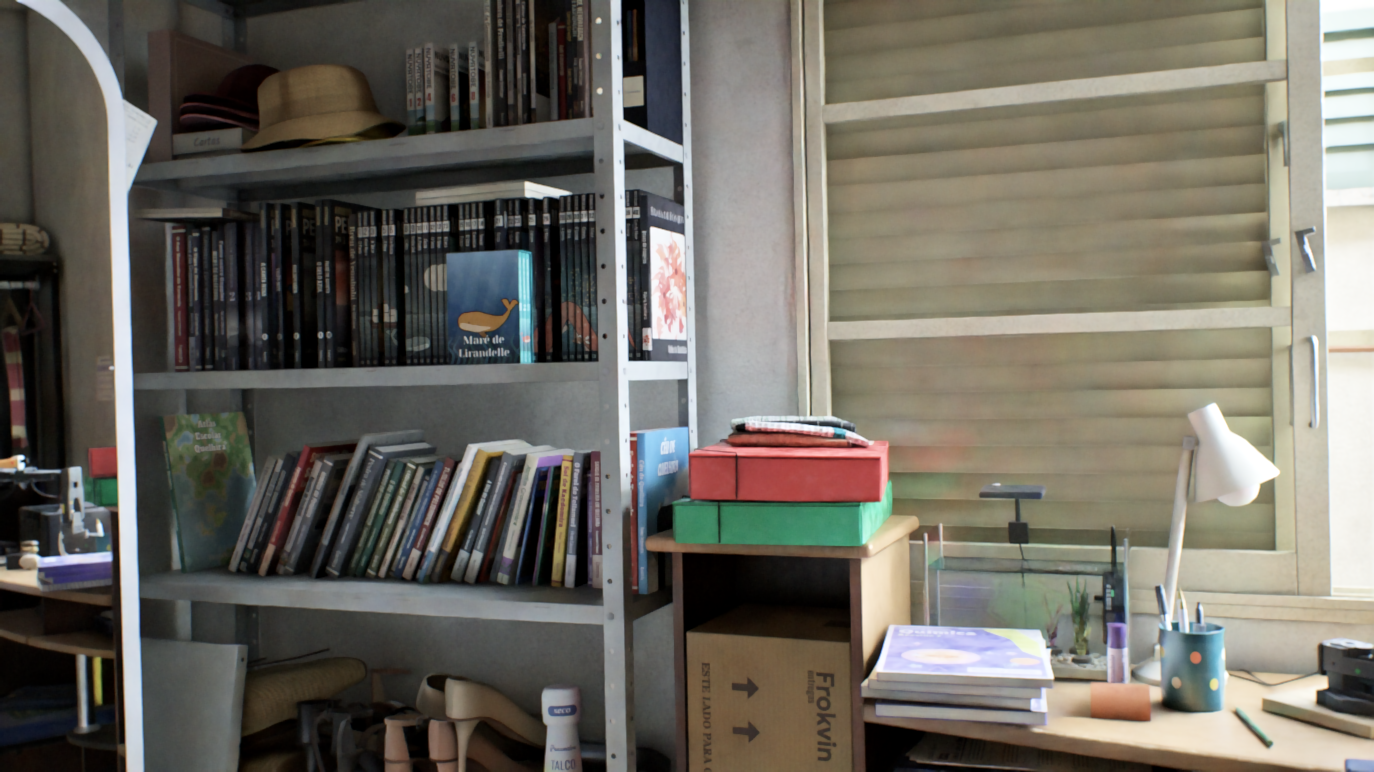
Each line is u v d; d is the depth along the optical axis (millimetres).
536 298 1945
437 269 2010
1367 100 3330
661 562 1898
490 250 1993
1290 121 1764
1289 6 1763
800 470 1625
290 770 2053
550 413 2185
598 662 2156
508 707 1927
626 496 1777
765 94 2037
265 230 2077
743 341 2055
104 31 2303
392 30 2294
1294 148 1763
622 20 1906
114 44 2087
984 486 1840
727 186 2062
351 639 2340
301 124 1934
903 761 1692
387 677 2312
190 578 2102
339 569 2064
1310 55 1755
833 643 1714
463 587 1955
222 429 2300
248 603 2001
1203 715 1546
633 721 1786
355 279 2066
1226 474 1663
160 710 2009
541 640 2195
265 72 2180
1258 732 1452
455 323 1888
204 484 2234
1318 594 1757
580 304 1918
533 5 1929
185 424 2218
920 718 1497
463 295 1883
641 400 2122
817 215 2014
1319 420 1755
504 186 1950
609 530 1768
